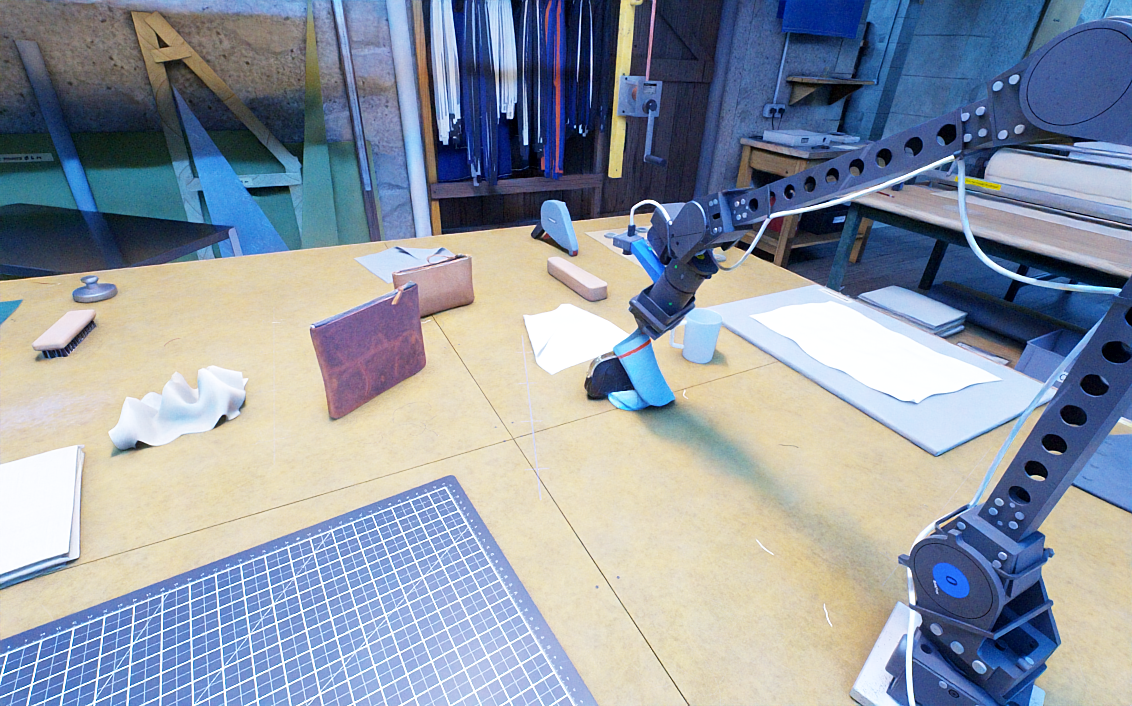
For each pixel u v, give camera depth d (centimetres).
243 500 72.2
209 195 241.5
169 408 82.6
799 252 440.1
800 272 398.3
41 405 88.0
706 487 78.6
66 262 148.8
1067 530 74.5
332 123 261.3
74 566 62.3
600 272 153.0
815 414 96.2
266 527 68.4
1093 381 39.4
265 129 243.1
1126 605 64.4
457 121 276.2
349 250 159.0
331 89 254.7
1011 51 492.8
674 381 103.7
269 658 53.8
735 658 56.4
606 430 89.3
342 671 53.0
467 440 85.3
